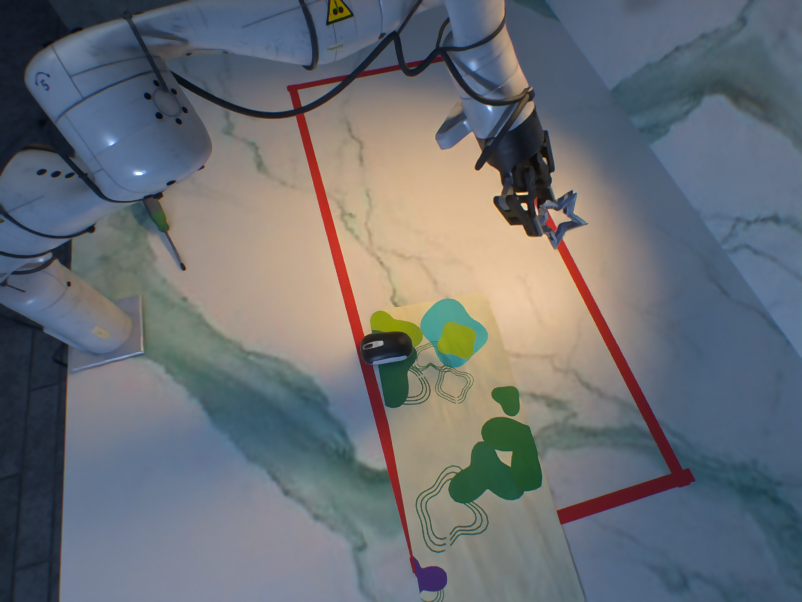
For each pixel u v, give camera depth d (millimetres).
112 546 684
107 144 309
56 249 1901
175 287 879
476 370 803
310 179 998
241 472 730
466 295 869
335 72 1152
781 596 655
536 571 667
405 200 972
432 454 740
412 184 991
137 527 695
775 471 730
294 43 359
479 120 496
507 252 914
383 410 774
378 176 1001
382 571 669
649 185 989
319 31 358
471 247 919
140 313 844
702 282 883
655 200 971
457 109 552
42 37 2515
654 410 773
